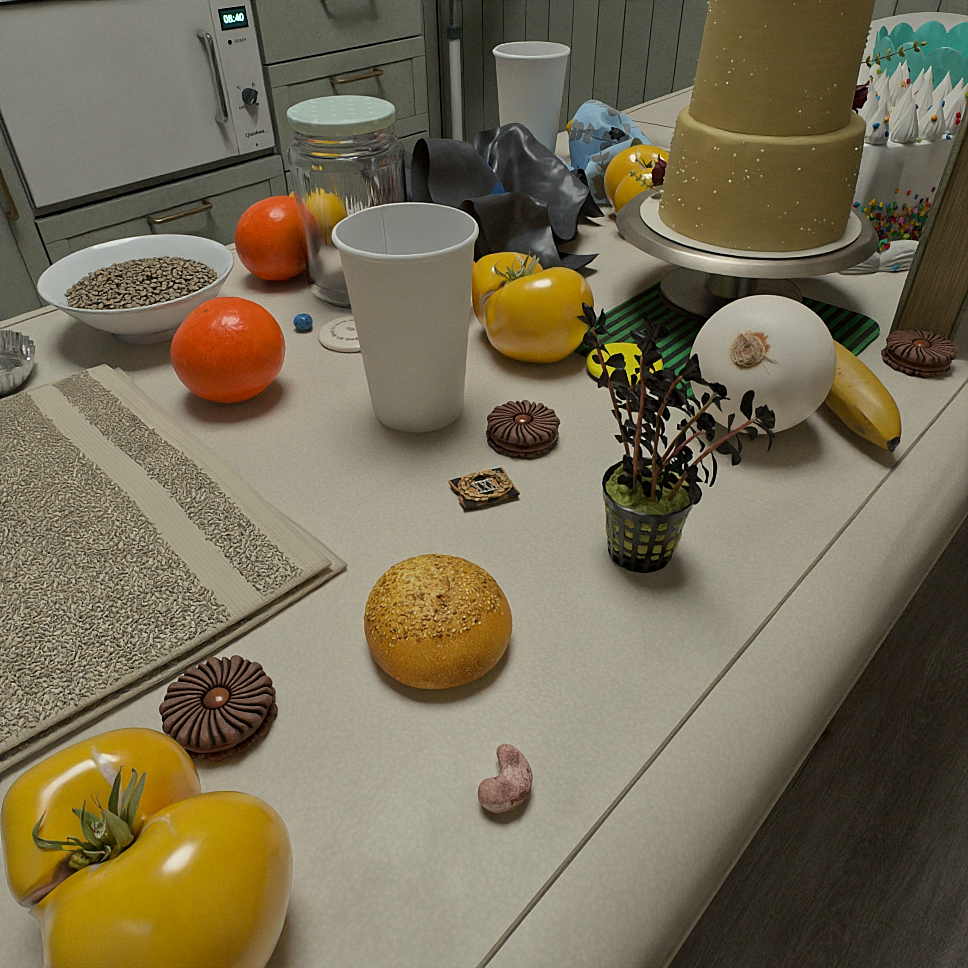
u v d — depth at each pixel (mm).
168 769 285
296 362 617
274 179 1935
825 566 438
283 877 262
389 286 461
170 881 235
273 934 256
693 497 398
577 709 364
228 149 1814
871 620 430
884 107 670
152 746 286
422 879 306
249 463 514
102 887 236
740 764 352
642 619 406
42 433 526
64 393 562
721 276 660
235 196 1881
